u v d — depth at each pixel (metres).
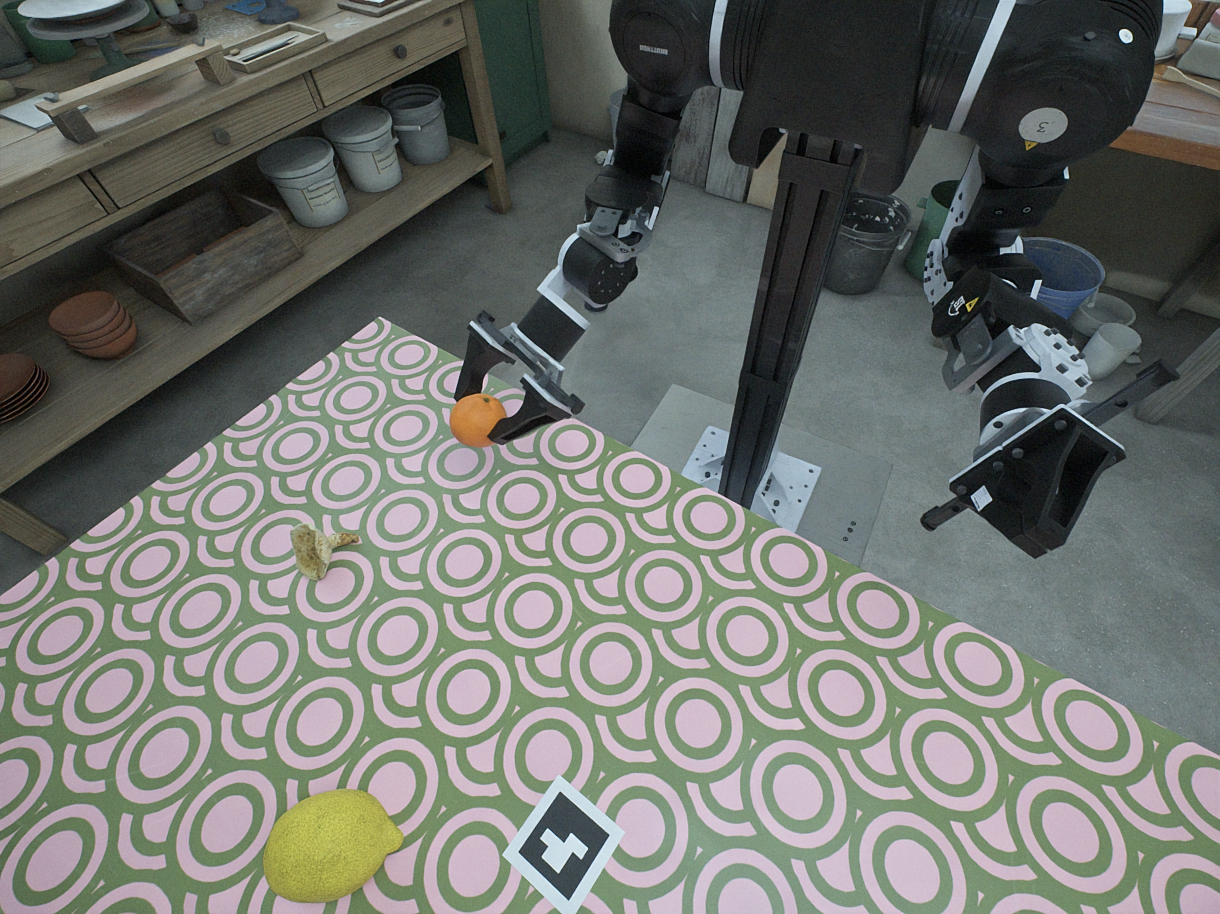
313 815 0.447
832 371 1.858
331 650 0.593
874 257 1.936
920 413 1.745
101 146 1.255
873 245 1.894
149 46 1.560
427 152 2.199
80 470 1.708
